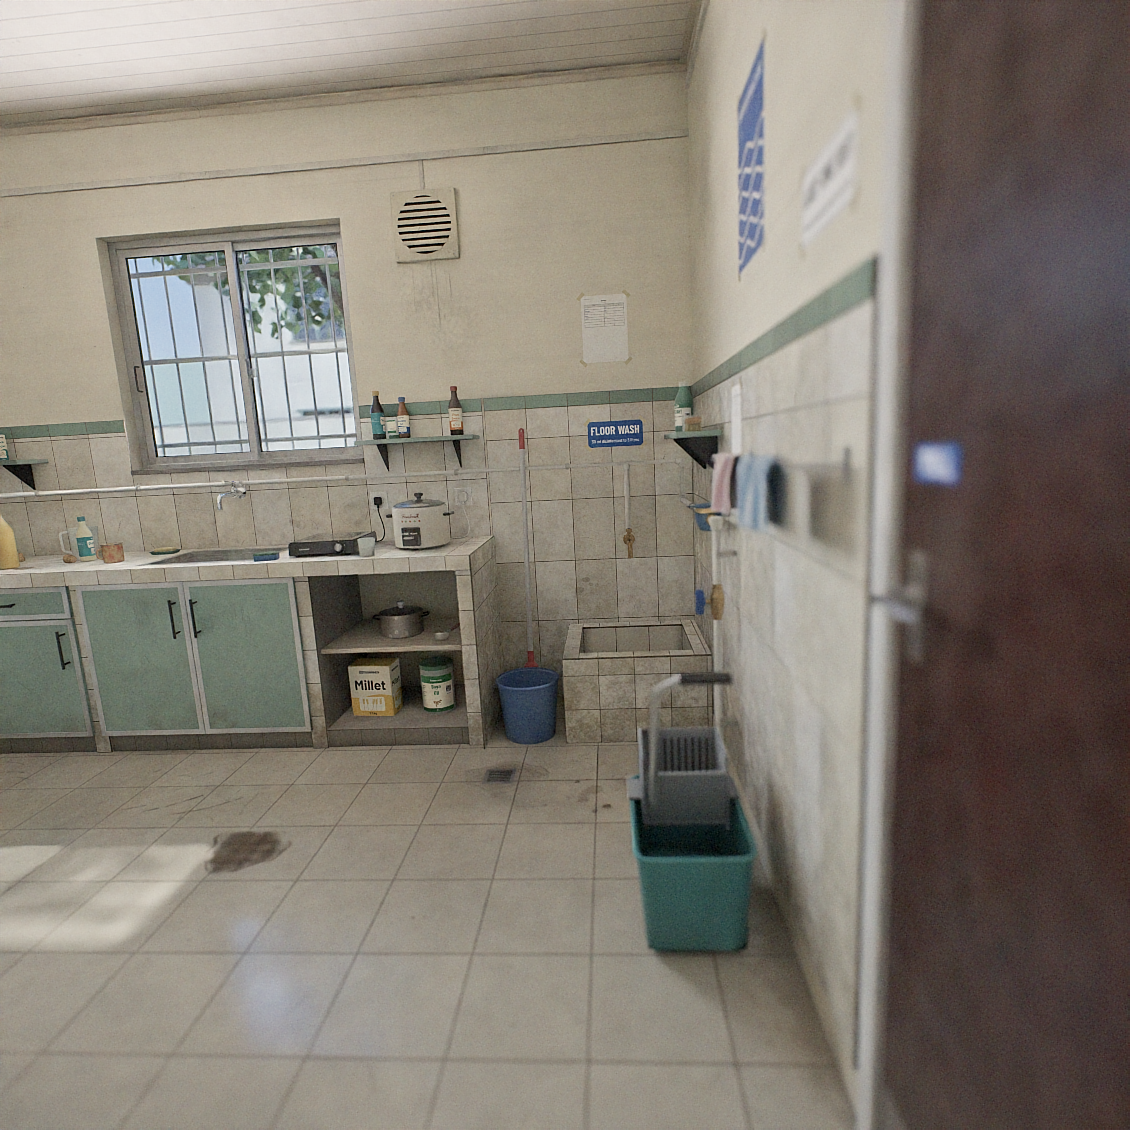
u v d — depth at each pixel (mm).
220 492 3396
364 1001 1578
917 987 970
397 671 3152
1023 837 699
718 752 1889
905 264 911
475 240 3109
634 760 2710
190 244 3288
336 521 3381
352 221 3131
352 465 3325
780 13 1460
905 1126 1033
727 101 2076
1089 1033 610
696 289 2915
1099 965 594
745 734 2159
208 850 2234
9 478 3458
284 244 3281
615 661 2822
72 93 2915
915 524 917
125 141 3137
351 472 3332
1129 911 556
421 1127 1275
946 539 834
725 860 1577
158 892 2027
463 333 3185
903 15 865
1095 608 581
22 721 3040
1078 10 572
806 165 1322
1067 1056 642
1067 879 632
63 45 2587
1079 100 575
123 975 1700
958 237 778
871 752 1068
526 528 3181
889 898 1060
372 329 3211
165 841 2304
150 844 2290
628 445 3215
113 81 2842
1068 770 624
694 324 3023
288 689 2923
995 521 726
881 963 1098
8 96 2912
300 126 3074
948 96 787
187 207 3170
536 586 3370
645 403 3177
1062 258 604
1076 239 586
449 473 3228
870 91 1003
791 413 1472
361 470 3326
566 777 2601
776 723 1729
